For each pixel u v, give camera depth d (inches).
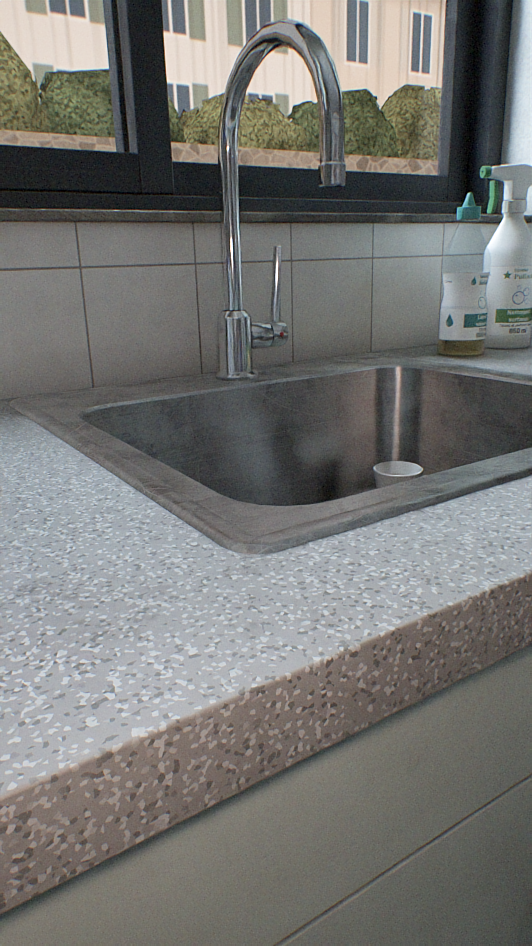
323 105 23.53
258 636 10.38
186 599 11.59
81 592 11.96
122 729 8.41
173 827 10.98
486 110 47.41
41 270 29.67
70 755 8.00
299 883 13.10
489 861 17.05
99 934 10.66
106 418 27.63
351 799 13.38
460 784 15.46
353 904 14.25
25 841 7.71
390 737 13.60
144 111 34.55
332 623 10.69
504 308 39.55
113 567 12.91
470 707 14.94
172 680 9.36
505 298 39.37
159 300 32.99
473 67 47.65
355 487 35.84
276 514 15.08
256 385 31.39
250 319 31.86
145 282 32.39
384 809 14.07
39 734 8.37
